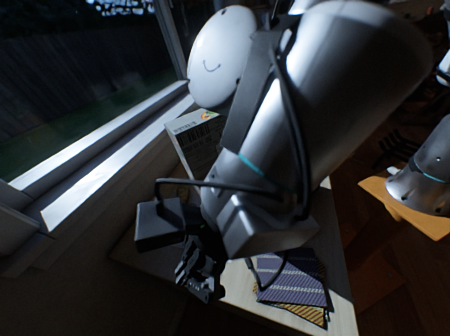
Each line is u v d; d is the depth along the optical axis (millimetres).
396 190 518
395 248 995
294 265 381
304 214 126
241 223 116
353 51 89
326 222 454
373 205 1217
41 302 354
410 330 749
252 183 129
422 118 1930
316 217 469
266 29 120
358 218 1161
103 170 459
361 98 95
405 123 1882
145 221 150
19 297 323
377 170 1453
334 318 314
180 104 780
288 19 120
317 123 103
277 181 123
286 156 115
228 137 142
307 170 103
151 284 669
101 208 446
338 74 93
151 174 621
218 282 195
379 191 547
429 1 3129
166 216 159
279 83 107
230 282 381
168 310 794
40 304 353
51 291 369
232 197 131
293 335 658
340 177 1453
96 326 471
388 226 606
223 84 149
